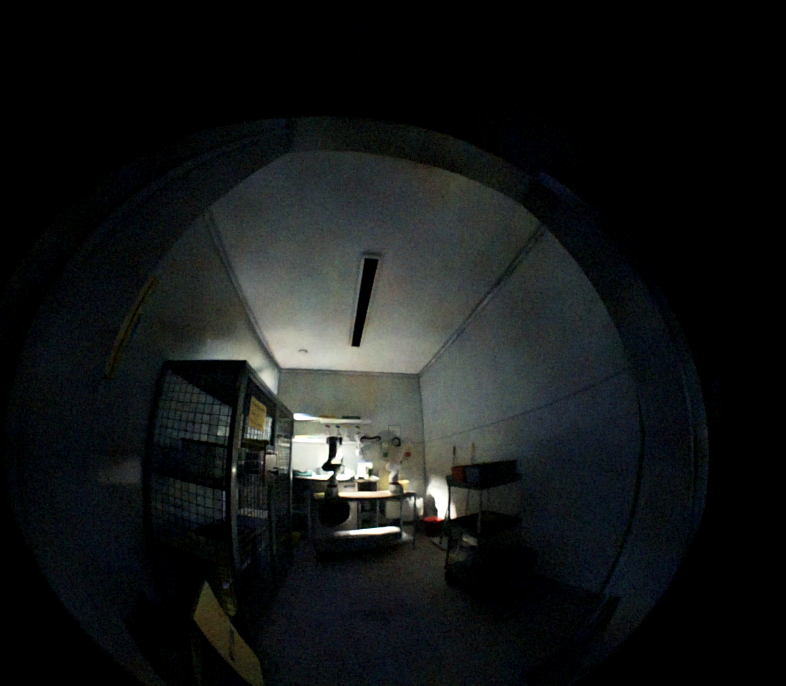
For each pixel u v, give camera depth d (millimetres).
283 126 261
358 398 3575
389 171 816
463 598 881
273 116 384
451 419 2598
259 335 2463
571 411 908
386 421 3491
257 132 189
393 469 2370
